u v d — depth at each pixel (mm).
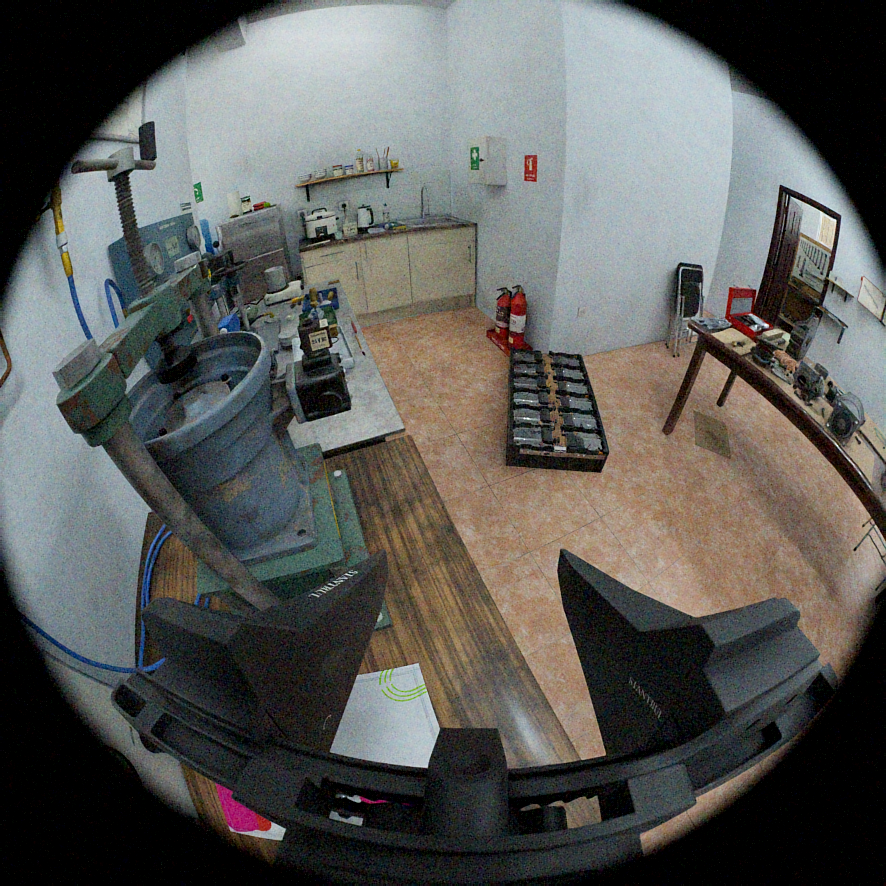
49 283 233
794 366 1146
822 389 885
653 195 1757
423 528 526
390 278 2744
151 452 192
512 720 308
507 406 2108
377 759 268
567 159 1456
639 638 58
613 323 2450
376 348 2695
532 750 274
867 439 728
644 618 63
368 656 376
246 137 1760
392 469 617
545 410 1840
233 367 336
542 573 1315
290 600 77
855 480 664
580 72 1037
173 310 207
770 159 1596
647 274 2238
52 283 242
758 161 1778
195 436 208
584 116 1265
